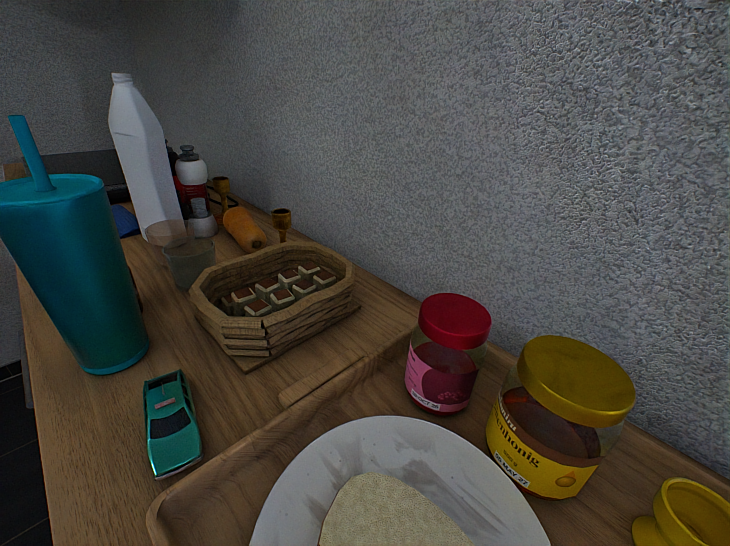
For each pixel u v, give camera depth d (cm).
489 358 38.2
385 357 37.8
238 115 77.3
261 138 73.1
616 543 24.7
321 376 33.3
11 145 106.0
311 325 42.4
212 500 25.7
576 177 32.4
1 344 124.3
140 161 53.9
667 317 30.7
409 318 47.7
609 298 33.7
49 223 26.9
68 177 32.1
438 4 36.7
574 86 30.3
